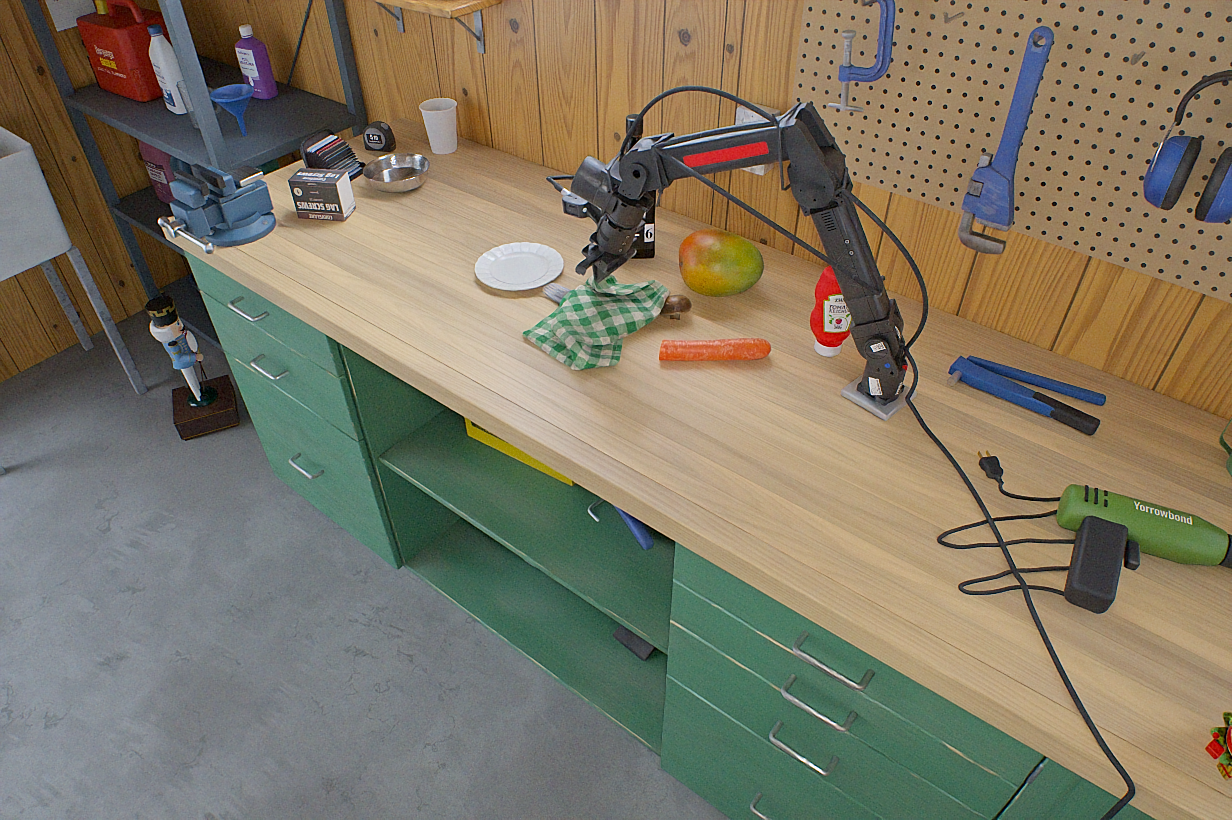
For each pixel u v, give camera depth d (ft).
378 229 5.530
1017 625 3.148
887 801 3.854
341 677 6.249
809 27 4.259
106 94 7.842
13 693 6.106
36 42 7.906
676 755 5.124
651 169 3.760
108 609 6.707
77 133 8.155
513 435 4.081
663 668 5.907
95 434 8.338
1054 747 2.837
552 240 5.388
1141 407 4.103
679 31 4.865
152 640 6.485
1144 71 3.401
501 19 5.704
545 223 5.560
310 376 5.569
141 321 9.867
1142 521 3.284
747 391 4.222
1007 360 4.401
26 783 5.573
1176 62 3.305
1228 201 3.236
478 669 6.302
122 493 7.708
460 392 4.236
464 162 6.302
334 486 6.514
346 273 5.115
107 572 6.998
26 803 5.465
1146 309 4.015
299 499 7.644
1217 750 2.688
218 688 6.169
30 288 8.862
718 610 3.880
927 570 3.356
